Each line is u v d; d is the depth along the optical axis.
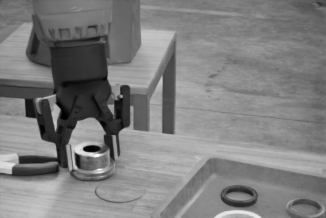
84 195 1.102
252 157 1.212
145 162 1.194
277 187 1.115
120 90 1.177
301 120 3.557
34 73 1.832
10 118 1.337
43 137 1.129
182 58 4.290
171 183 1.135
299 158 1.210
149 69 1.861
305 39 4.601
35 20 1.114
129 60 1.891
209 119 3.559
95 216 1.051
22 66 1.873
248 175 1.130
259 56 4.329
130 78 1.808
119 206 1.075
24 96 1.811
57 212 1.060
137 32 1.946
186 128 3.470
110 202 1.085
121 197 1.097
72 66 1.108
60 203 1.081
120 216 1.052
